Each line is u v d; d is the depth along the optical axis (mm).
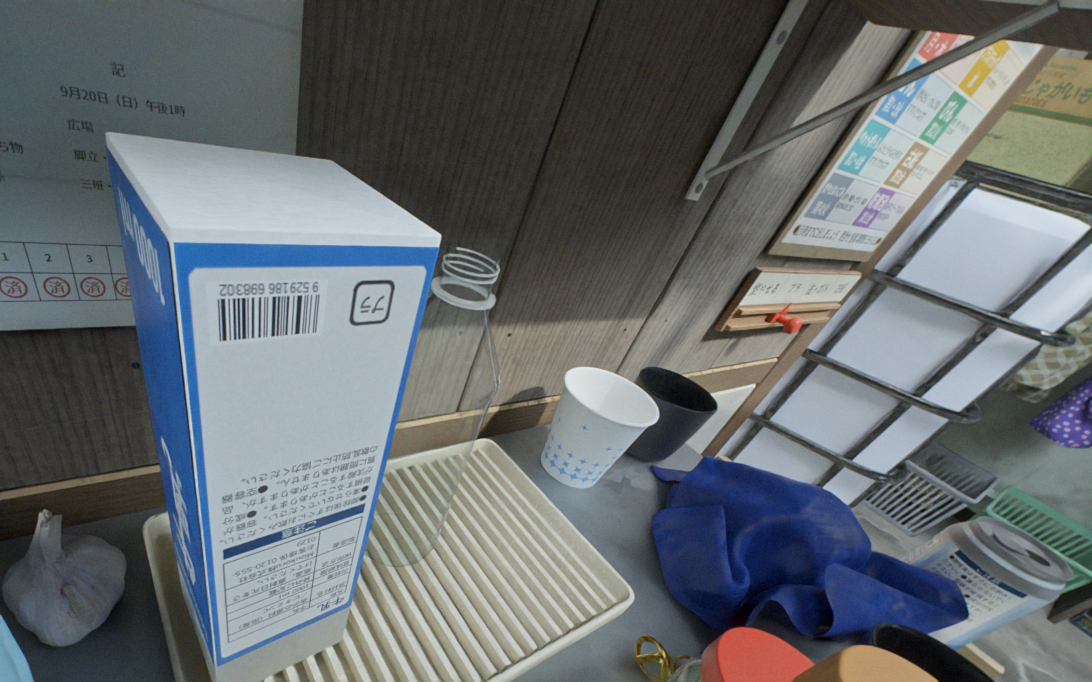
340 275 122
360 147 257
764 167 445
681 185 406
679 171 394
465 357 410
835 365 1214
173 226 95
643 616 365
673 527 386
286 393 137
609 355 530
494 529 375
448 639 297
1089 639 1834
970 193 984
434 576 329
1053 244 973
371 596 319
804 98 410
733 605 365
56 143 193
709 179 401
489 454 459
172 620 274
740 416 907
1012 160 1604
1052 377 1661
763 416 1365
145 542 292
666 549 388
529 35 263
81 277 228
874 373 1201
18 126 185
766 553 375
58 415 270
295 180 140
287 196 126
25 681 151
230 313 112
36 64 177
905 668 102
